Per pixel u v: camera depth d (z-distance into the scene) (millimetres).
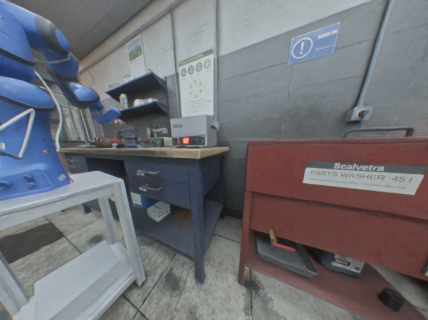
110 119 891
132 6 1069
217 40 861
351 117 644
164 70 1148
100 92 1713
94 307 450
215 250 823
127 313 517
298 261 603
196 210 510
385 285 500
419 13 509
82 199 370
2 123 298
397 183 288
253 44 788
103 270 506
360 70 617
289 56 722
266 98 829
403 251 333
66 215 1258
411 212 290
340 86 661
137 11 1109
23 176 325
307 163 358
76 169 1076
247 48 807
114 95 1416
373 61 579
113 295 492
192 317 503
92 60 1553
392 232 333
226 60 882
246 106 898
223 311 520
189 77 1043
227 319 496
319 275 541
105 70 1542
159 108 1219
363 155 302
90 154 865
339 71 649
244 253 556
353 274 523
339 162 326
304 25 665
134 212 1019
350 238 380
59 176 397
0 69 307
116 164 1151
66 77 542
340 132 706
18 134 320
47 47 395
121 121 1646
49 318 366
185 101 1119
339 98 674
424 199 276
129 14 1134
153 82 1134
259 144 408
